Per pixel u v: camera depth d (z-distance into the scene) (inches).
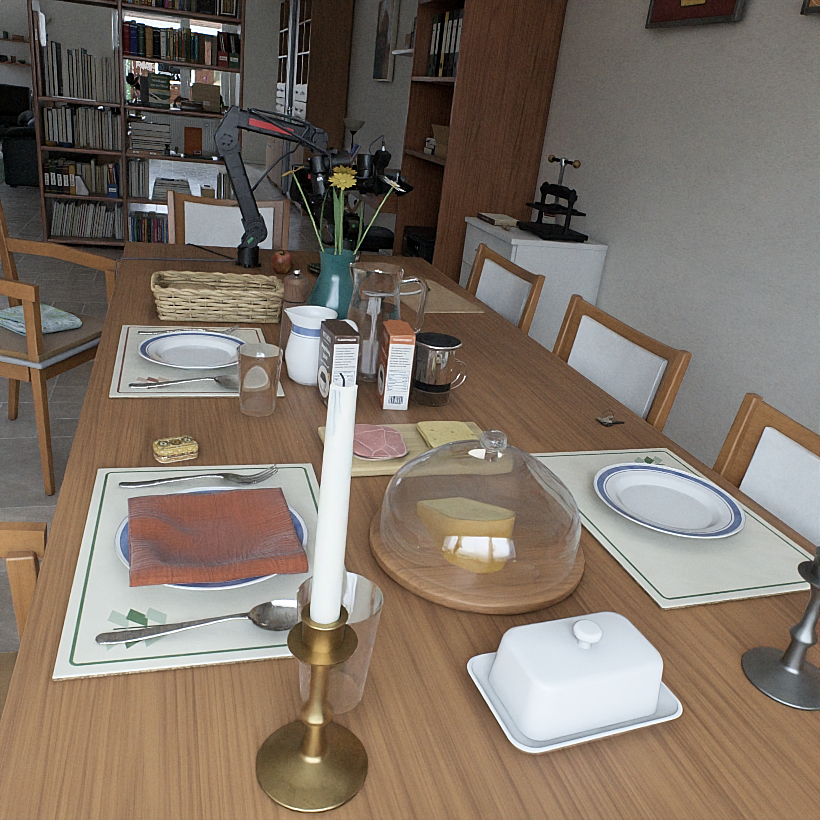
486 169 143.05
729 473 49.20
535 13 134.11
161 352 54.58
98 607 28.53
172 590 30.01
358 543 35.12
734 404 96.01
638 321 115.71
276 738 23.70
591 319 67.89
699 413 102.46
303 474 40.40
